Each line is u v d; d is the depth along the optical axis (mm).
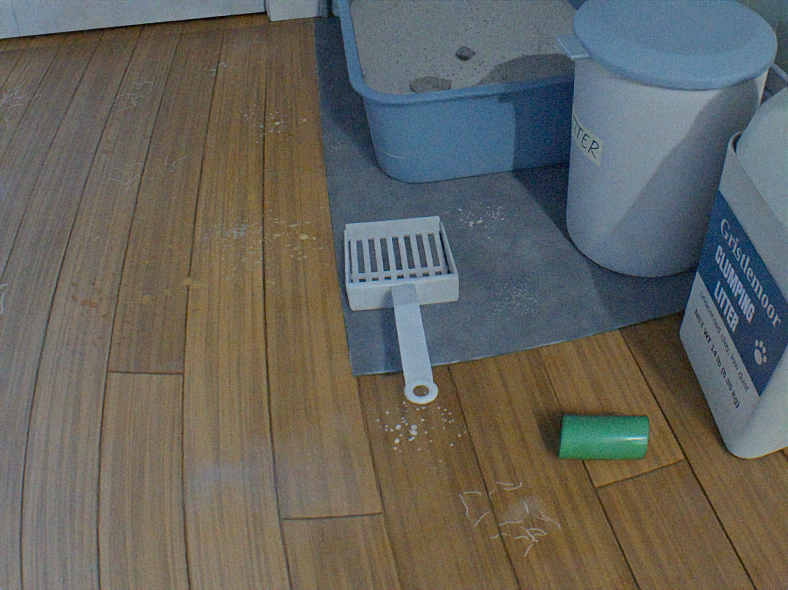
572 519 410
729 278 481
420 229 738
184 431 473
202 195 786
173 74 1053
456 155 799
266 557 364
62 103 958
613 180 625
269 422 498
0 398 448
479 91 750
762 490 406
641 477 443
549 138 819
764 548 347
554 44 1032
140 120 929
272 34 1185
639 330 600
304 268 684
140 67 1071
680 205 611
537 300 641
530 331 603
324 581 350
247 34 1184
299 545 381
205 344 574
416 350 524
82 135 883
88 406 474
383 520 413
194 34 1184
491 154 811
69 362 518
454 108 764
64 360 519
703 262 533
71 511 355
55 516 343
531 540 394
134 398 497
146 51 1123
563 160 843
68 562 299
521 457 474
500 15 1132
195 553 353
